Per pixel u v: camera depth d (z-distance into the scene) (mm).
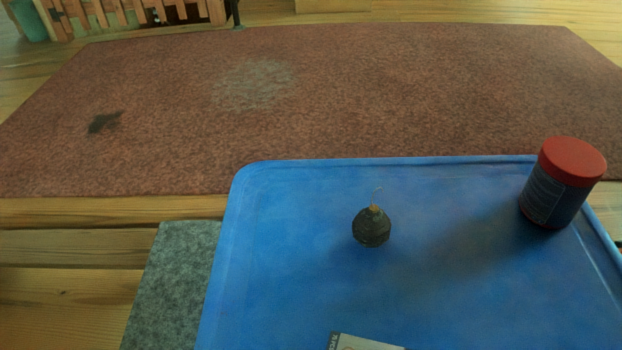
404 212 460
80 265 658
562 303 353
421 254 412
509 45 1532
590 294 357
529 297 362
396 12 1875
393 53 1478
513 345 326
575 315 342
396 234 435
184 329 535
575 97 1202
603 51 1511
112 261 660
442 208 462
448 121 1109
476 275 387
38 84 1481
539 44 1544
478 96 1214
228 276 401
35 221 873
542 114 1126
